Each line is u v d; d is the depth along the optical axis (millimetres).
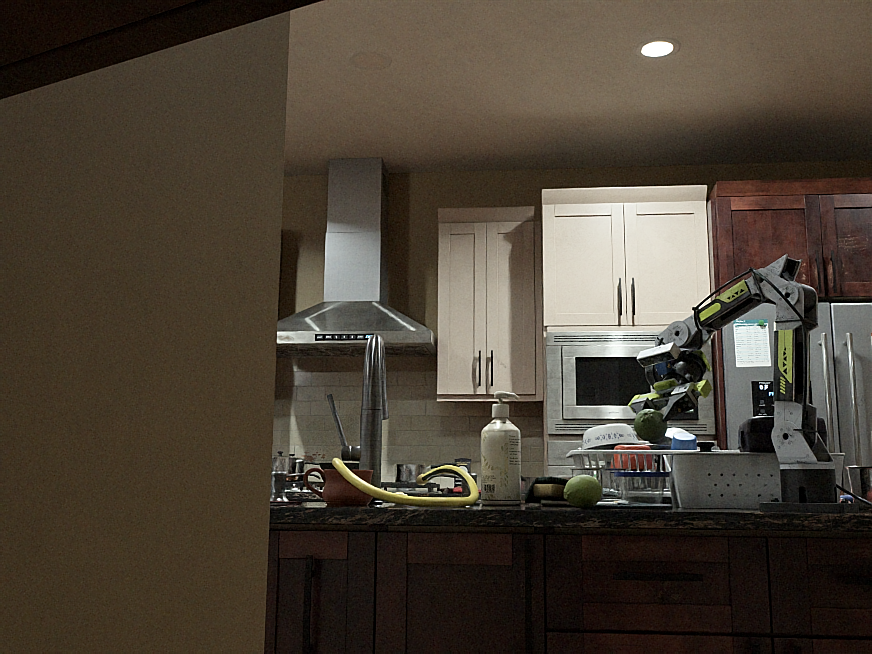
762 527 1522
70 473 407
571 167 4999
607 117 4315
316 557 1615
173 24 285
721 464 1786
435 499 1691
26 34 292
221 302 503
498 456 1886
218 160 510
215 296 499
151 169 464
